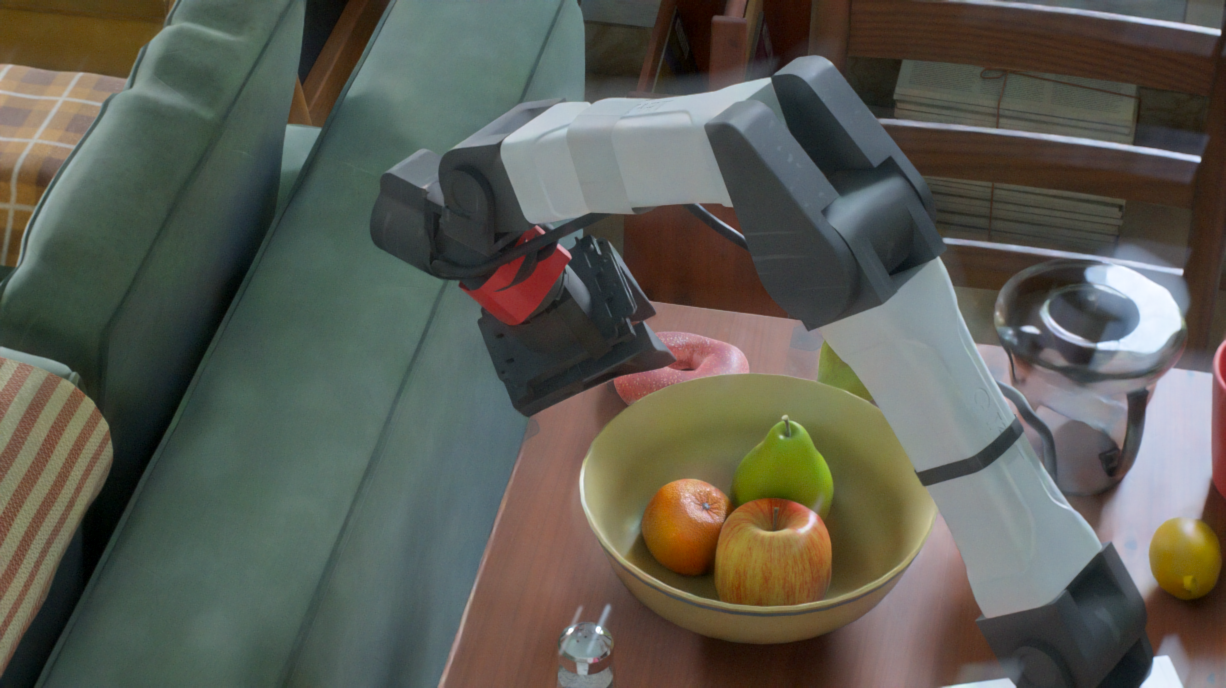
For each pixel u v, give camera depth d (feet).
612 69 11.702
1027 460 4.639
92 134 6.080
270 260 6.156
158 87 6.260
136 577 5.230
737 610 5.040
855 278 4.485
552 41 7.061
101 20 9.460
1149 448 5.814
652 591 5.129
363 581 5.454
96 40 9.490
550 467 5.749
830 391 5.587
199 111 6.211
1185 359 7.130
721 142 4.502
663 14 10.200
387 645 5.715
